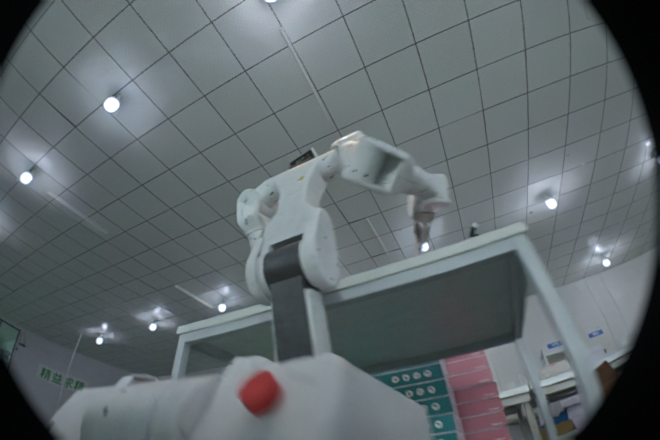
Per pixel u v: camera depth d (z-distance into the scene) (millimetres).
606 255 6530
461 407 1669
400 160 773
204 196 4643
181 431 273
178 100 3483
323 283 744
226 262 5978
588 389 465
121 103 3453
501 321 1144
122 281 6430
